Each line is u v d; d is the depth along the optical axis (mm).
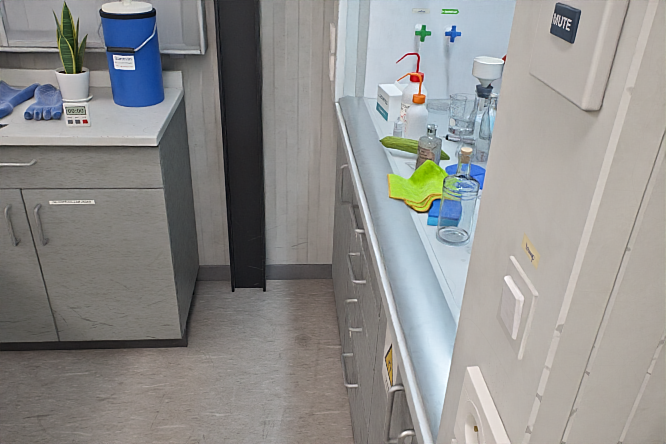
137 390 1986
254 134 2192
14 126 1703
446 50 1945
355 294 1648
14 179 1731
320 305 2446
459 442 527
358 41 1910
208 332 2268
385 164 1444
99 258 1889
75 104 1679
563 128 352
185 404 1939
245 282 2523
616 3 281
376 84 1985
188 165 2239
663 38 275
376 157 1474
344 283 1953
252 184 2294
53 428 1831
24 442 1779
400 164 1499
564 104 351
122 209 1808
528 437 411
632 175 310
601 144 310
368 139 1584
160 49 1983
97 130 1697
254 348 2196
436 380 781
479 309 507
